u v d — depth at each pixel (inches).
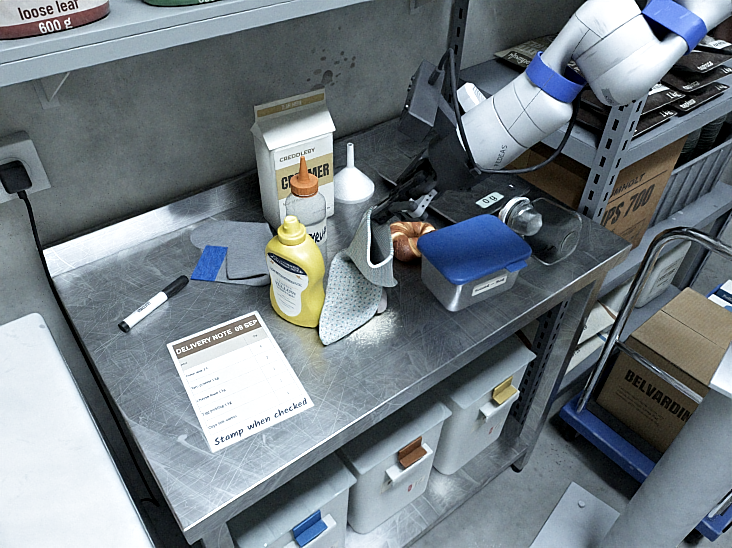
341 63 44.76
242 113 41.86
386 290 38.56
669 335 56.53
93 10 24.71
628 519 47.68
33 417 30.95
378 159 50.47
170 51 36.17
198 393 32.20
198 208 42.92
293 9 27.88
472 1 49.54
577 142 43.80
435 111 23.86
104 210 39.50
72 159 36.22
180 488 28.21
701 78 46.19
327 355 34.43
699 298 60.38
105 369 33.36
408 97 24.87
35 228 35.19
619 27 20.73
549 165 49.00
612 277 58.01
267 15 27.23
